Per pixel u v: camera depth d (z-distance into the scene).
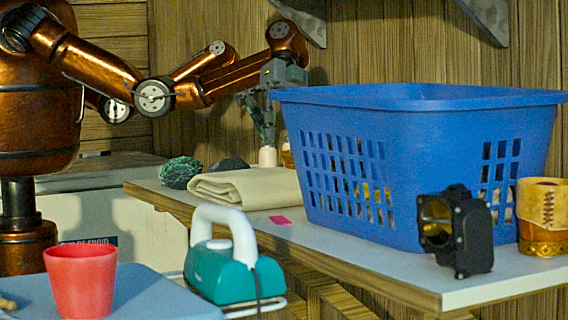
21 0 2.300
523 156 1.570
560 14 1.753
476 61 1.991
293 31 2.079
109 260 1.278
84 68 2.205
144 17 3.785
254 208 2.008
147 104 2.189
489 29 1.858
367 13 2.355
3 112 2.296
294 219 1.919
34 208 2.519
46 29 2.192
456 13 2.035
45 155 2.362
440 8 2.085
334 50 2.516
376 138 1.578
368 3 2.346
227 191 2.071
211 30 3.231
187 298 1.393
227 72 2.186
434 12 2.107
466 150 1.504
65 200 3.067
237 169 2.401
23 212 2.487
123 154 3.578
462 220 1.370
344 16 2.454
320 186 1.966
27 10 2.207
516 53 1.872
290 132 1.855
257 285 1.380
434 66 2.129
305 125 1.791
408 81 2.226
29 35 2.192
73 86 2.411
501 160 1.547
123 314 1.312
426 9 2.133
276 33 2.086
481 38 1.968
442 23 2.085
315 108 1.741
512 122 1.538
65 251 1.341
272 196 2.023
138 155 3.529
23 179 2.456
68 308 1.274
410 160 1.517
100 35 3.706
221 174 2.212
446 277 1.403
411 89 2.036
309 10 2.512
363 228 1.689
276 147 2.872
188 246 3.302
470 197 1.402
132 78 2.195
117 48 3.748
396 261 1.521
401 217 1.569
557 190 1.465
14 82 2.292
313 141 1.965
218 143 3.259
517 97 1.508
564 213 1.476
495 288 1.357
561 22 1.742
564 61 1.747
